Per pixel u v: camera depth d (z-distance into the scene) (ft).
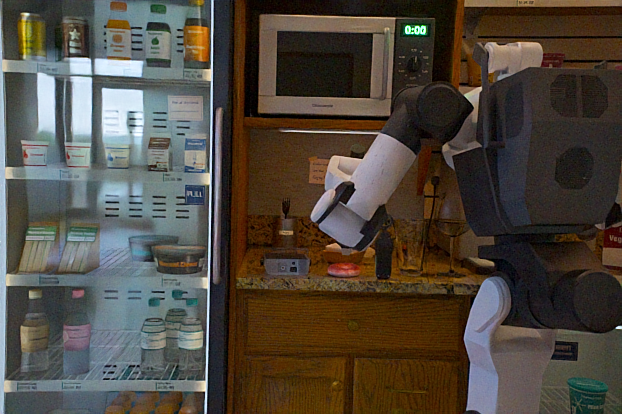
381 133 4.809
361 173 4.743
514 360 5.039
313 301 6.253
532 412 5.143
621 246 7.111
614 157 4.598
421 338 6.300
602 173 4.594
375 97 6.708
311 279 6.177
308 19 6.633
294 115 6.958
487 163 4.715
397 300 6.283
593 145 4.541
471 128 4.801
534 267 4.553
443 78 7.083
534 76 4.423
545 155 4.458
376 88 6.700
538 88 4.424
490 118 4.745
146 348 6.377
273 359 6.307
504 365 5.022
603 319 4.323
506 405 5.074
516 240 4.845
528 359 5.069
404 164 4.747
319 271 6.557
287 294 6.281
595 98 4.531
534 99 4.409
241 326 6.325
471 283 6.219
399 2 7.364
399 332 6.291
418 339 6.300
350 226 4.809
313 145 8.140
